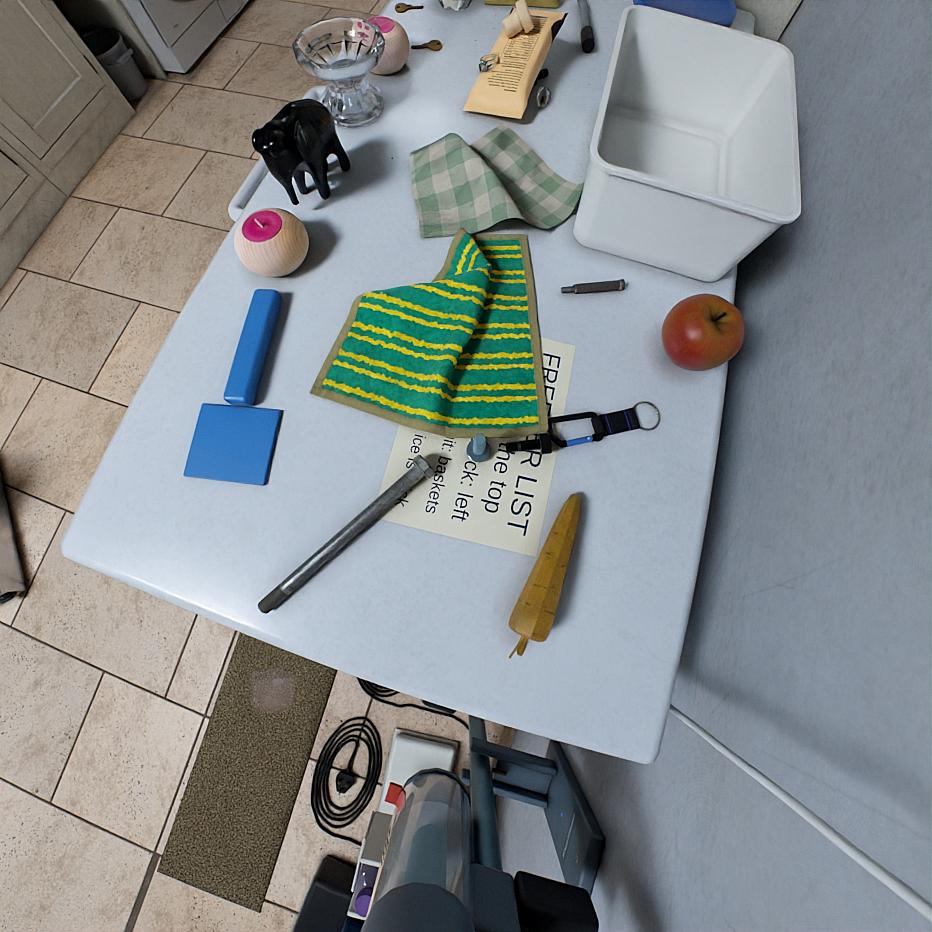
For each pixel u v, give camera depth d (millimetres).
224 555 299
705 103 399
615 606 298
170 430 322
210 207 1413
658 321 361
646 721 277
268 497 311
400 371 338
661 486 322
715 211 290
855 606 237
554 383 341
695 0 375
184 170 1461
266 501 310
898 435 241
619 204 313
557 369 345
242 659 1028
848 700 221
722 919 246
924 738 176
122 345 1259
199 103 1564
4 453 1154
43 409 1195
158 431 322
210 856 903
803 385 347
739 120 398
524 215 386
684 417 338
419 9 478
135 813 925
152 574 293
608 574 304
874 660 214
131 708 989
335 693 1023
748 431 415
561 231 384
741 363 466
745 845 252
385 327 343
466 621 293
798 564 294
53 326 1273
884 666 207
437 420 317
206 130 1520
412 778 452
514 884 346
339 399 330
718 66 364
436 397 317
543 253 376
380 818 768
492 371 340
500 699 280
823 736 228
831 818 205
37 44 1162
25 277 1322
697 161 416
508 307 356
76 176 1420
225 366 338
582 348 351
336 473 317
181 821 920
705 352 296
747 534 367
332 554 292
